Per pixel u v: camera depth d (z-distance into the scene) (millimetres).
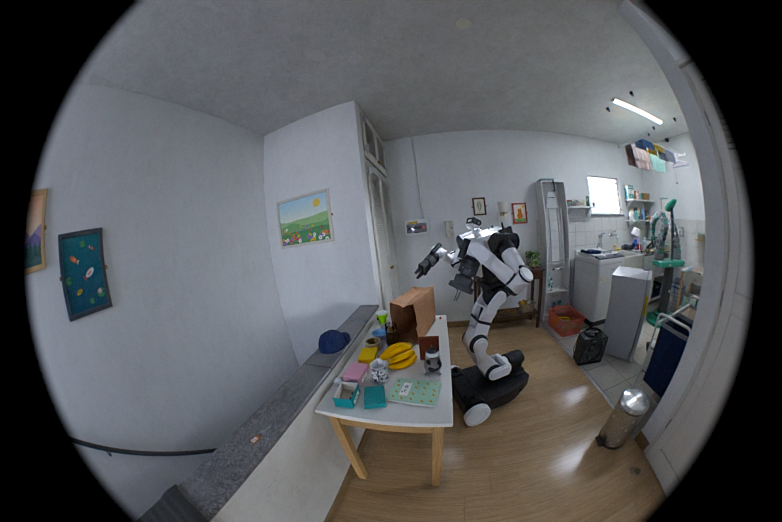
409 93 1510
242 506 200
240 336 1444
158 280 784
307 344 2050
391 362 947
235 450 360
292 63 888
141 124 462
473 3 454
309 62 928
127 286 543
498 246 992
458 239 1456
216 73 664
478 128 2248
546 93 1211
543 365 1533
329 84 1238
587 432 642
